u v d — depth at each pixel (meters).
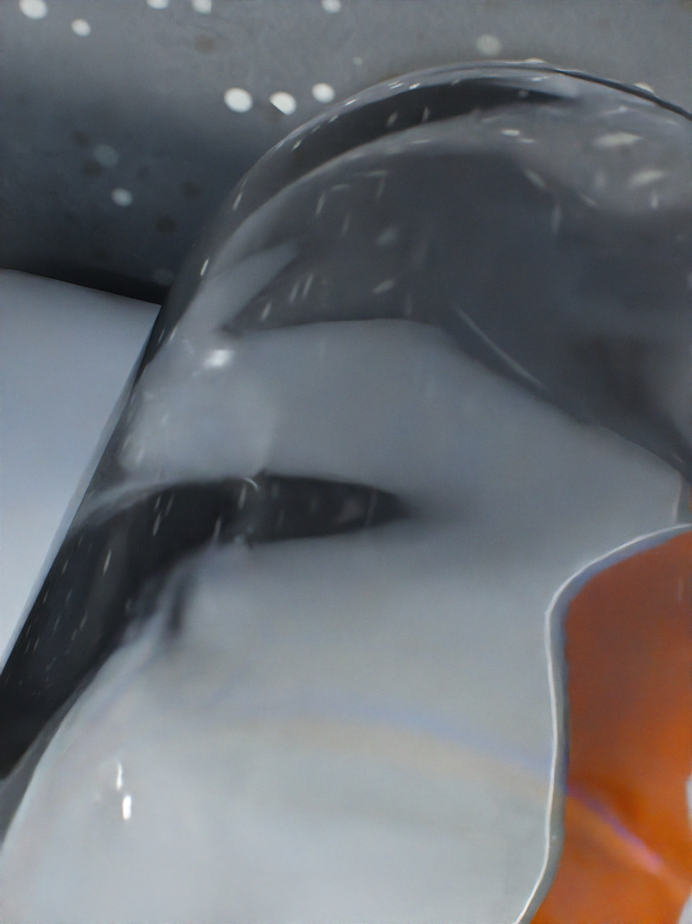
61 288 0.206
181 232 0.220
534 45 0.201
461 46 0.202
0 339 0.195
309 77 0.207
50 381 0.193
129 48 0.209
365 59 0.205
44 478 0.187
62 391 0.192
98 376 0.194
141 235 0.221
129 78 0.211
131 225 0.220
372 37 0.203
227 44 0.207
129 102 0.212
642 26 0.198
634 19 0.197
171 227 0.220
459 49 0.202
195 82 0.210
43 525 0.186
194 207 0.218
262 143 0.212
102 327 0.199
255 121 0.211
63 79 0.212
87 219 0.221
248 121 0.211
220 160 0.214
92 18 0.208
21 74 0.213
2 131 0.217
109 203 0.219
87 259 0.224
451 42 0.202
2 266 0.226
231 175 0.215
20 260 0.226
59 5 0.208
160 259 0.222
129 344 0.198
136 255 0.222
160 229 0.220
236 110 0.211
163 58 0.209
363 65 0.205
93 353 0.196
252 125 0.211
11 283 0.204
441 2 0.200
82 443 0.189
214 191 0.216
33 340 0.196
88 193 0.219
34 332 0.197
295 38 0.205
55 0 0.208
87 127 0.215
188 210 0.218
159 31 0.207
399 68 0.205
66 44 0.210
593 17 0.198
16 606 0.184
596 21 0.198
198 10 0.205
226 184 0.216
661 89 0.201
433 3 0.200
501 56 0.202
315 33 0.204
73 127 0.215
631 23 0.198
